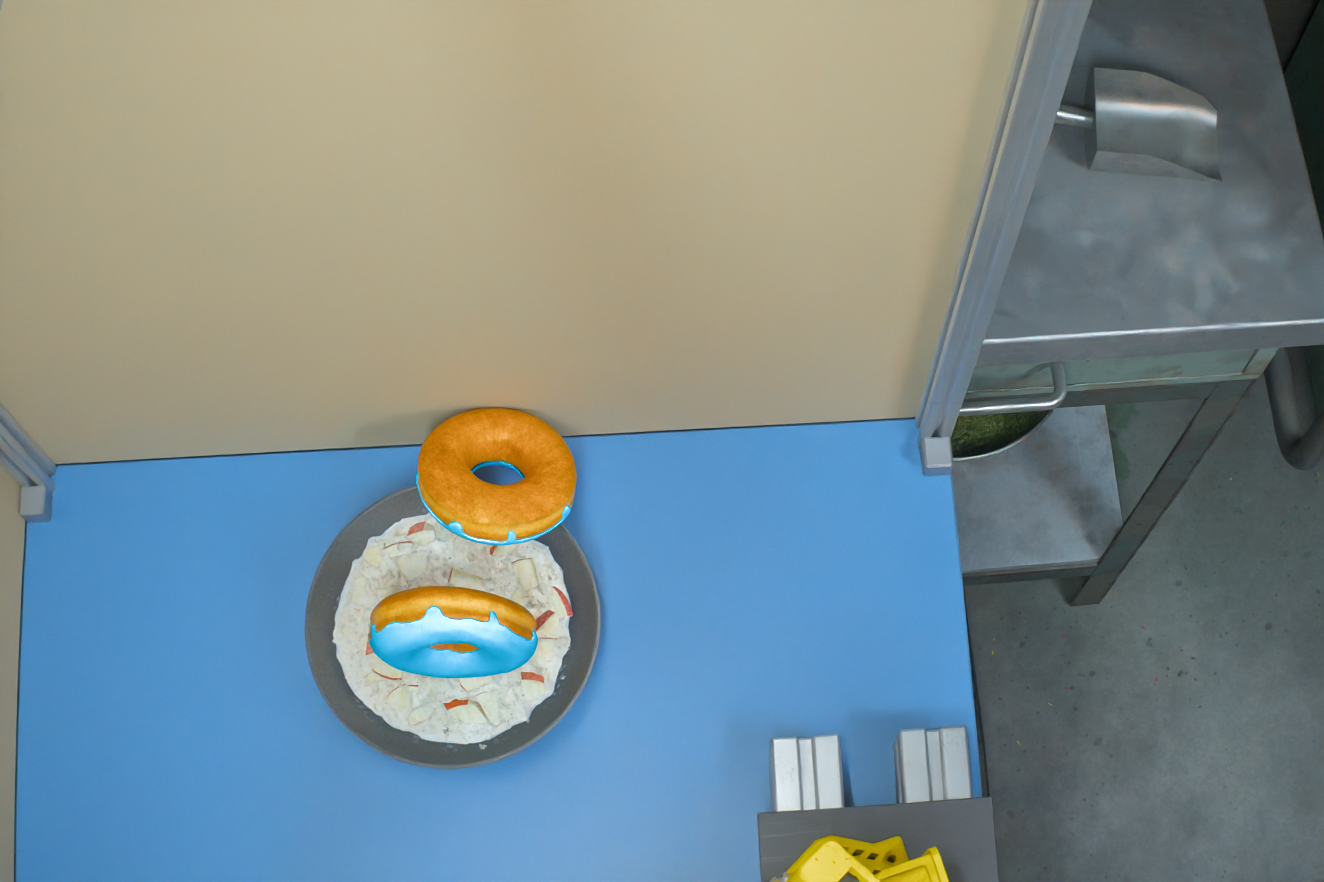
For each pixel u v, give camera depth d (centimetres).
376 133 82.3
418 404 112.7
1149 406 217.1
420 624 101.2
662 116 82.4
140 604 115.5
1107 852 199.0
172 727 112.7
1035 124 81.1
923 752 107.6
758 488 117.6
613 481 117.9
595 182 87.9
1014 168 85.2
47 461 116.9
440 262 94.9
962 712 112.4
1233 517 212.2
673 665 113.8
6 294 94.7
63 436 114.3
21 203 85.6
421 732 109.5
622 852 109.8
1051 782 201.9
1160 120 133.7
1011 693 205.5
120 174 83.9
